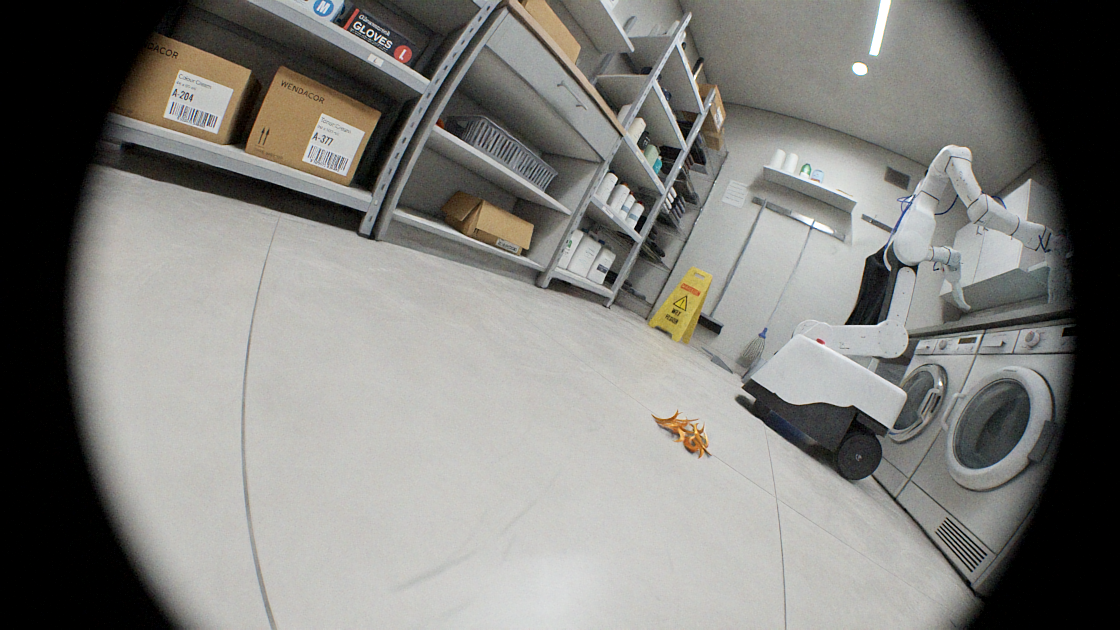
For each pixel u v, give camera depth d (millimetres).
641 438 437
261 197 550
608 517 244
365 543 121
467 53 651
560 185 1403
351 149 625
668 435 492
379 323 372
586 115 1051
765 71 1746
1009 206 582
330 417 189
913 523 501
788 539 290
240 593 53
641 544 222
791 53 1406
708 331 2432
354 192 650
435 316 500
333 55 522
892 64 892
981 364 505
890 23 675
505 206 1530
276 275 309
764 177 2202
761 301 2196
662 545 228
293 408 171
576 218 1329
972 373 541
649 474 346
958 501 368
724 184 2448
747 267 2288
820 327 945
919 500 539
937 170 615
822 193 1826
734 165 2397
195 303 166
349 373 250
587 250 1709
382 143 937
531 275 1374
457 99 1034
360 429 199
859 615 155
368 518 137
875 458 641
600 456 343
